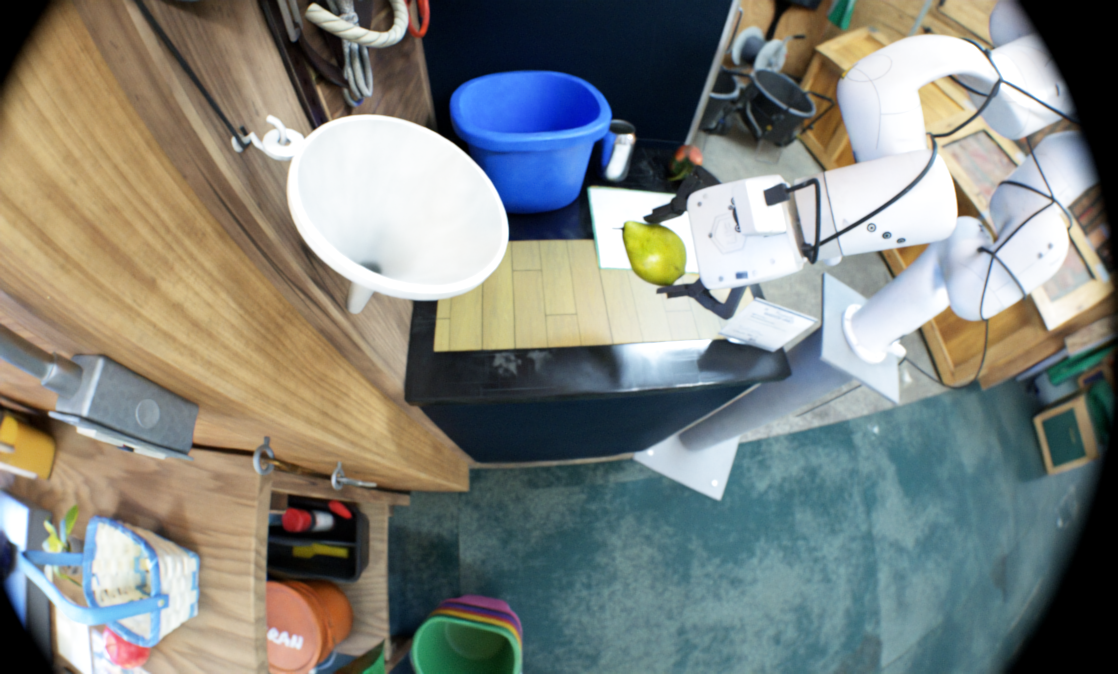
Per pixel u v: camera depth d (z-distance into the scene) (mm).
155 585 224
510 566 1072
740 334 492
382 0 316
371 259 275
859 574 967
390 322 434
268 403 234
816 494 1158
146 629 209
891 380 479
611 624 973
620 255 579
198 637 273
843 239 215
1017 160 778
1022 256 170
